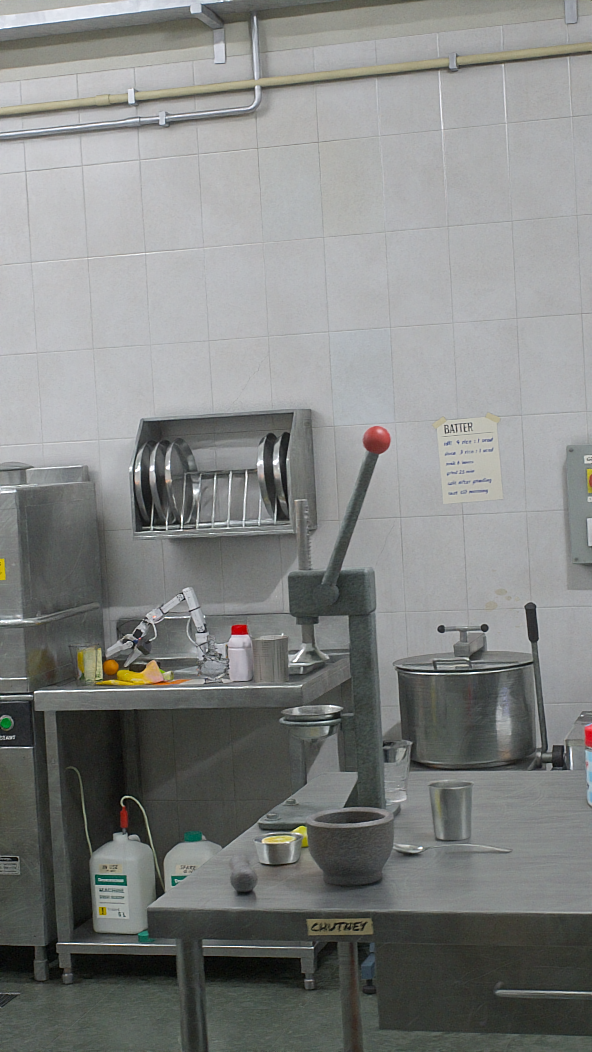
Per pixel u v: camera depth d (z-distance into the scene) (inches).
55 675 215.79
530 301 219.12
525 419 220.03
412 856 108.94
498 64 218.61
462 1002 96.32
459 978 96.29
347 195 224.22
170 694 202.44
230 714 231.70
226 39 227.13
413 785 131.48
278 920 98.22
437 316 222.13
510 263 219.50
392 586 225.37
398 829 116.74
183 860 208.17
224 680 210.55
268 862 108.60
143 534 220.79
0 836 208.86
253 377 228.55
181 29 228.57
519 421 220.23
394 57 221.81
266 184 226.80
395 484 224.59
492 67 218.81
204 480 230.94
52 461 236.13
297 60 224.94
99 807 226.40
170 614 233.07
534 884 100.43
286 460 215.79
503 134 218.90
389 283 223.45
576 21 215.74
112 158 231.83
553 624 220.47
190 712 233.07
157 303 231.30
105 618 235.39
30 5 233.59
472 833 114.33
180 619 231.80
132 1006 199.04
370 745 119.09
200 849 208.74
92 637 228.19
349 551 226.55
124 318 232.55
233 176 227.84
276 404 227.97
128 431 233.22
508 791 127.33
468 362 221.45
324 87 224.24
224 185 228.20
